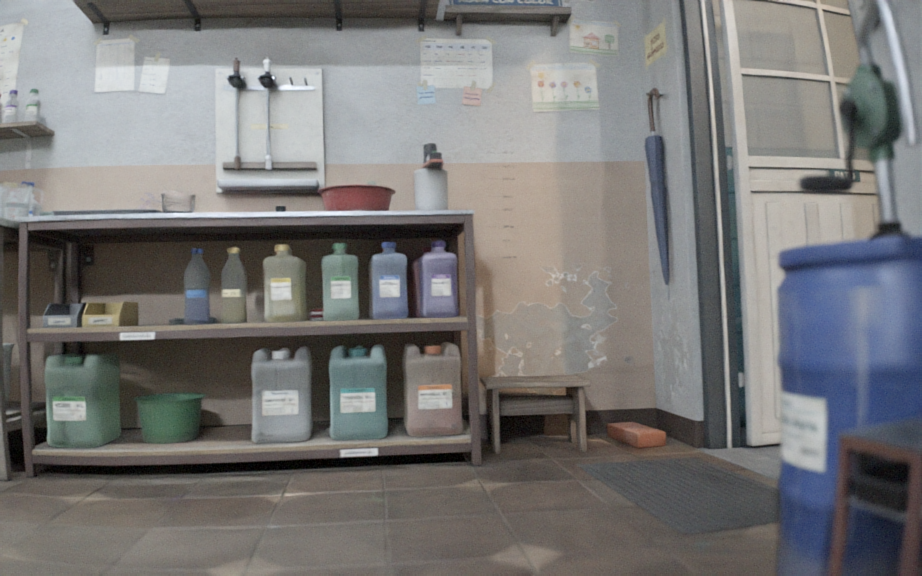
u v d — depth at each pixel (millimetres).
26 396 2081
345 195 2279
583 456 2306
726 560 1290
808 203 2393
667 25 2527
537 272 2716
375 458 2356
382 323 2194
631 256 2753
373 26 2724
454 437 2211
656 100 2653
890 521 909
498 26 2768
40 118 2587
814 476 1027
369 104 2702
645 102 2760
